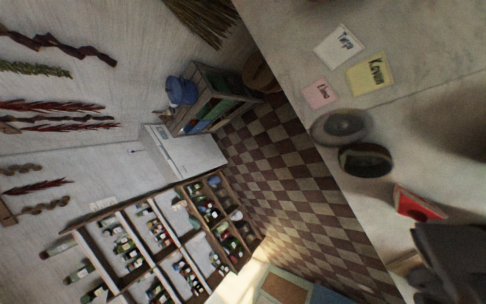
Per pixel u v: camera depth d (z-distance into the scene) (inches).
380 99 10.47
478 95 7.94
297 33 11.95
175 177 57.63
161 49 26.83
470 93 8.07
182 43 27.04
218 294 95.78
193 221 65.93
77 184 53.67
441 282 7.63
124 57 25.96
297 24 11.70
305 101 13.81
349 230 49.89
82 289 45.88
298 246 72.54
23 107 29.54
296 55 12.67
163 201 70.87
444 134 9.27
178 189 68.71
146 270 51.80
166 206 70.93
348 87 11.33
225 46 31.22
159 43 25.52
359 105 11.37
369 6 9.02
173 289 60.91
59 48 19.71
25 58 20.98
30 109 28.31
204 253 74.63
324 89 12.34
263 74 33.42
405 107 9.85
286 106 45.44
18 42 17.42
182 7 19.34
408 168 11.10
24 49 19.87
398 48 8.99
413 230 9.94
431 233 8.00
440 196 10.62
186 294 63.24
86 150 58.89
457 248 7.17
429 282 12.34
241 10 14.02
